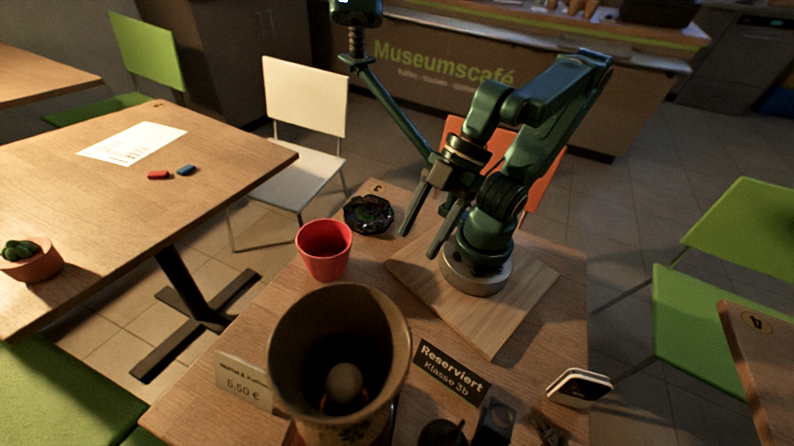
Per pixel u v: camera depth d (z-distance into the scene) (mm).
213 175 872
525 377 552
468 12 2340
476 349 574
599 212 2119
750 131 3292
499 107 411
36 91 1101
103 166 855
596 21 2109
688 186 2448
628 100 2258
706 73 3467
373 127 2701
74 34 1711
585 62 454
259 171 904
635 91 2214
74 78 1198
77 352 1210
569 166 2519
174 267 1076
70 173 823
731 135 3189
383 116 2871
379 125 2738
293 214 1836
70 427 679
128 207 756
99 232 696
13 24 1531
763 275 1834
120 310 1335
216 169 892
